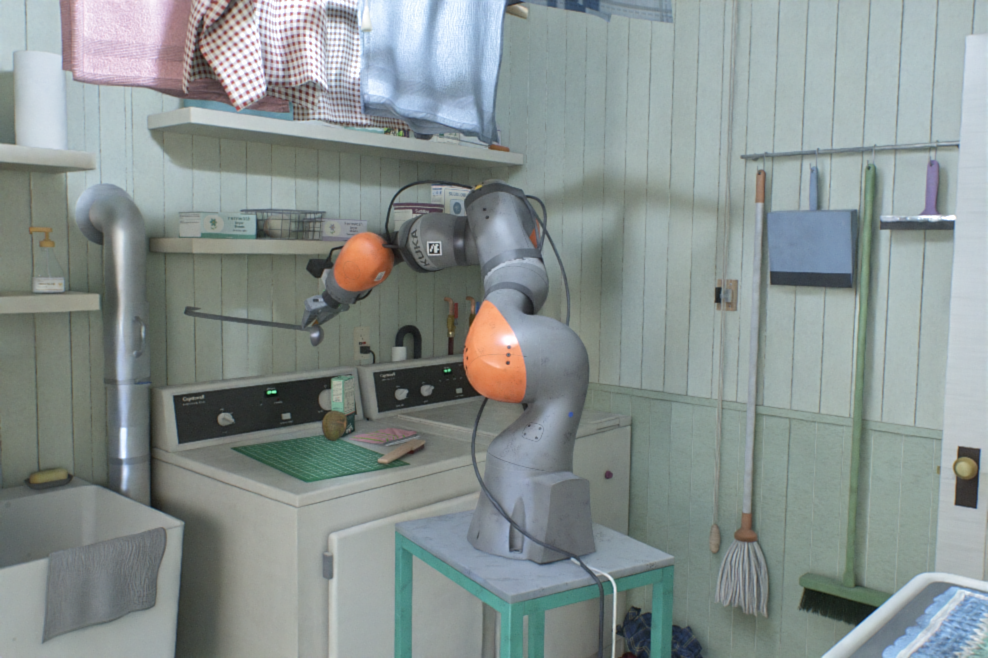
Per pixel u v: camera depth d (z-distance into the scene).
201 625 2.319
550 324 1.666
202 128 2.393
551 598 1.504
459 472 2.398
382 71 1.527
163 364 2.520
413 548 1.761
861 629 0.966
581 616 2.880
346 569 2.078
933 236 2.372
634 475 3.054
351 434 2.662
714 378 2.831
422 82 1.619
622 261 3.044
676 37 2.859
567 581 1.519
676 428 2.933
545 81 3.228
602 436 2.902
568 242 3.196
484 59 1.766
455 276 3.387
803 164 2.600
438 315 3.333
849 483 2.556
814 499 2.629
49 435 2.297
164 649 1.947
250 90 1.302
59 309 2.063
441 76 1.668
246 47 1.302
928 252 2.383
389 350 3.160
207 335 2.618
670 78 2.882
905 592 1.075
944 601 1.043
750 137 2.707
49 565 1.723
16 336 2.221
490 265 1.824
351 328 3.023
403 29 1.584
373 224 3.066
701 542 2.892
